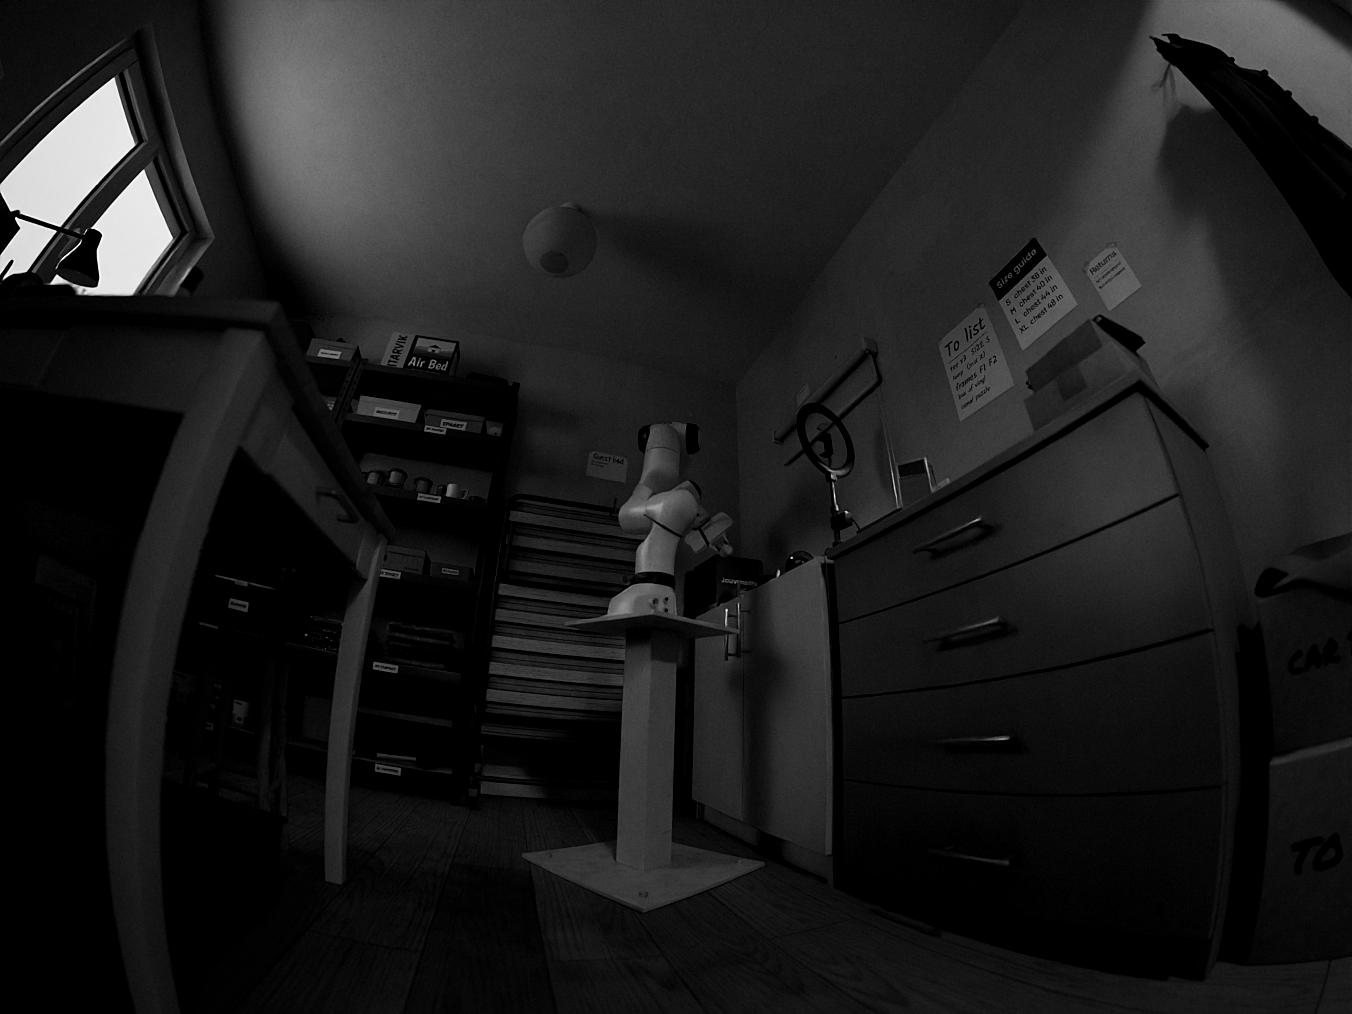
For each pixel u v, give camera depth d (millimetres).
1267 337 444
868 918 690
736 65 1290
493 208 1850
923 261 1465
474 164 1636
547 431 2522
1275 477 444
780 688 1253
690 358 2811
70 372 268
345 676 792
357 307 2325
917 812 726
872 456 1662
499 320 2512
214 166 1230
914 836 713
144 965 126
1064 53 773
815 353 2142
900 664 868
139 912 150
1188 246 586
